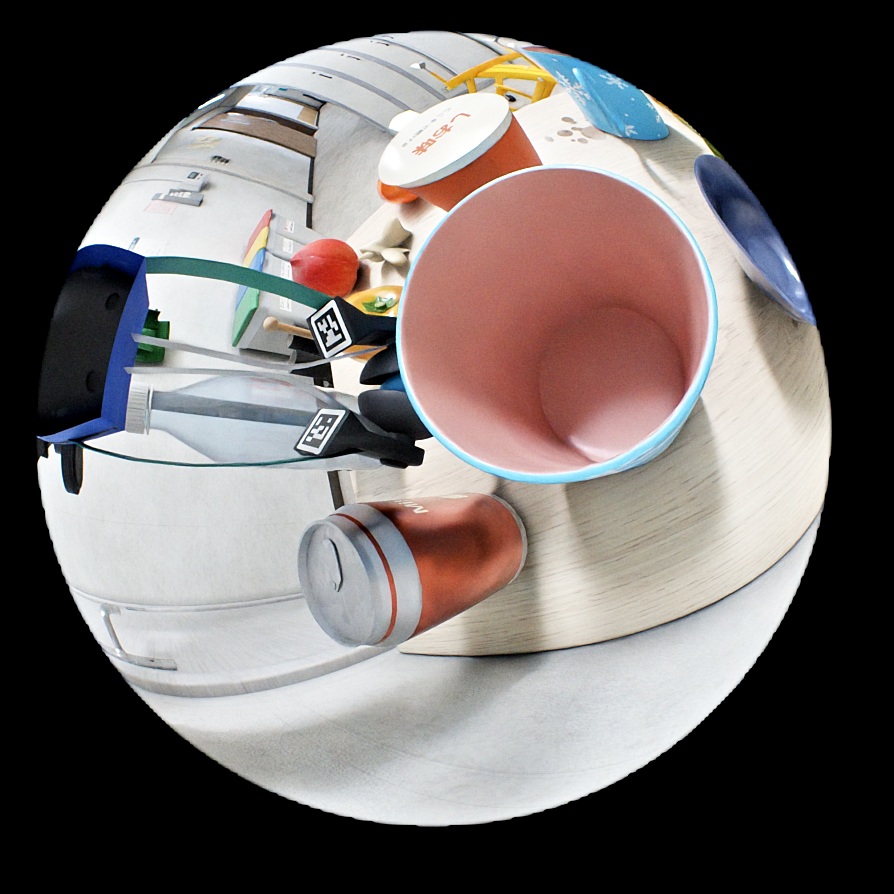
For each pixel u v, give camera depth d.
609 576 0.156
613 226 0.086
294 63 0.484
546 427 0.176
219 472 1.083
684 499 0.134
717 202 0.081
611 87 0.071
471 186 0.142
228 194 1.564
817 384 0.057
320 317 0.118
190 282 1.206
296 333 0.238
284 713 0.127
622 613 0.145
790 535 0.071
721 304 0.119
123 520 0.672
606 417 0.164
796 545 0.063
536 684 0.133
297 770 0.058
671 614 0.124
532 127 0.201
